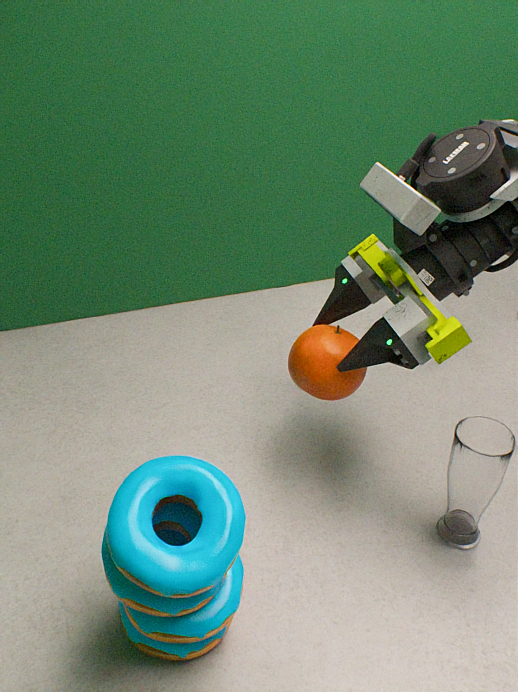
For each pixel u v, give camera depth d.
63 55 0.677
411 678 0.447
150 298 0.881
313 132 0.813
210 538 0.394
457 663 0.456
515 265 0.986
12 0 0.635
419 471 0.617
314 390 0.550
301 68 0.761
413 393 0.719
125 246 0.825
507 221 0.497
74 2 0.652
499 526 0.559
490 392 0.719
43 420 0.687
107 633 0.478
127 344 0.811
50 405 0.709
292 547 0.543
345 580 0.515
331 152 0.836
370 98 0.809
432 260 0.515
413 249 0.530
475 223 0.508
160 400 0.714
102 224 0.798
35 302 0.832
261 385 0.735
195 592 0.383
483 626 0.479
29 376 0.756
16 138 0.710
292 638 0.473
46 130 0.715
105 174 0.763
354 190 0.880
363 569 0.523
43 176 0.743
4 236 0.770
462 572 0.520
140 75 0.711
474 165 0.456
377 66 0.788
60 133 0.721
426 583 0.511
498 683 0.443
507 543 0.544
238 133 0.784
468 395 0.715
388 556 0.534
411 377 0.745
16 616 0.491
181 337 0.824
